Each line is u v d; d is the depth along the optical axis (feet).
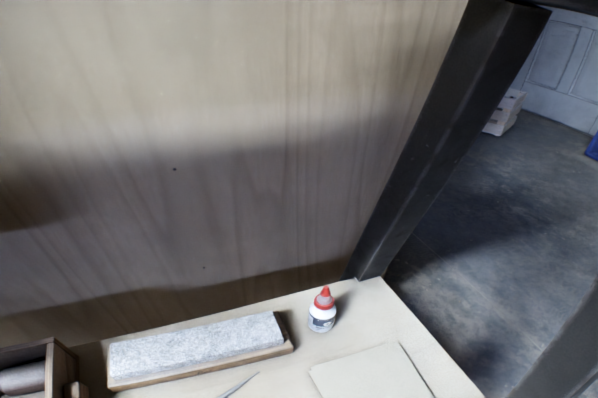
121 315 1.942
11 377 1.087
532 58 7.279
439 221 3.957
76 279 1.620
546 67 7.065
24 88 0.968
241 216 1.702
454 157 1.030
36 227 1.338
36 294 1.595
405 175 1.141
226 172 1.481
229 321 1.397
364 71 1.352
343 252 2.261
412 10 1.218
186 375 1.272
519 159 5.478
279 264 2.110
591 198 4.487
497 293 3.026
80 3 0.859
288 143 1.483
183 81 1.143
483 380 2.312
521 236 3.739
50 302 1.668
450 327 2.718
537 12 0.638
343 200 1.881
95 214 1.400
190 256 1.784
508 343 2.574
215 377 1.305
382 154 1.728
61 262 1.513
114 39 0.969
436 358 1.386
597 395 2.126
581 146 6.136
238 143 1.398
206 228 1.679
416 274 3.228
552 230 3.841
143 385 1.239
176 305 2.052
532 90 7.589
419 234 3.746
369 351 1.401
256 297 2.293
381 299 1.659
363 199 1.934
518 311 2.845
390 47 1.308
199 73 1.142
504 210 4.178
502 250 3.533
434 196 1.209
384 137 1.649
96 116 1.121
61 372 1.136
